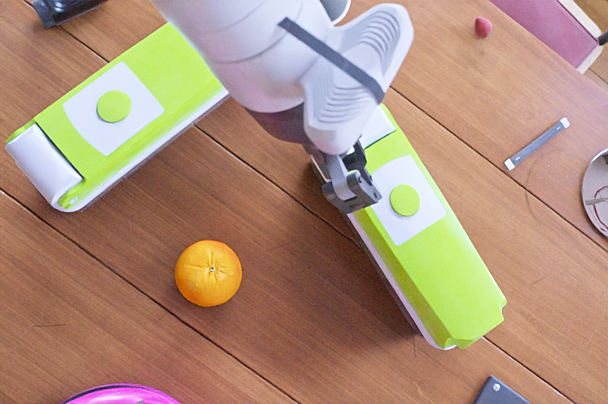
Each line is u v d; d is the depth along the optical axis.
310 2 0.312
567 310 0.730
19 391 0.613
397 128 0.602
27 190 0.644
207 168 0.681
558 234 0.743
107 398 0.529
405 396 0.681
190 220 0.669
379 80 0.313
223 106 0.695
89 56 0.677
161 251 0.659
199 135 0.685
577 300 0.735
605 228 0.750
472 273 0.586
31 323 0.625
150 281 0.652
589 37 1.121
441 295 0.578
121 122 0.550
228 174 0.684
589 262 0.745
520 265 0.728
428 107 0.739
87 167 0.541
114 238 0.652
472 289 0.583
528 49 0.775
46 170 0.531
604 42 1.124
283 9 0.289
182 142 0.681
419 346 0.692
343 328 0.680
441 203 0.594
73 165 0.574
